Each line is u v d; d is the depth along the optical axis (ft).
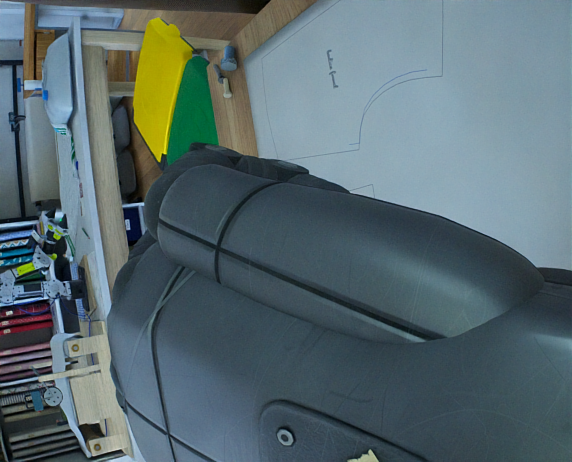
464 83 1.594
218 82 3.061
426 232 0.215
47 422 12.216
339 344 0.218
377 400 0.199
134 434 0.332
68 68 6.862
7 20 12.394
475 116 1.578
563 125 1.313
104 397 6.342
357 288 0.211
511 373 0.174
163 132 4.686
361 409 0.202
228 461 0.257
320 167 2.309
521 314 0.184
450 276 0.200
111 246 6.910
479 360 0.183
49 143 12.833
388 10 1.829
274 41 2.496
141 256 0.316
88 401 6.209
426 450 0.182
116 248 6.947
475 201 1.623
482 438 0.170
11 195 12.896
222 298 0.249
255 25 2.637
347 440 0.201
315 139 2.316
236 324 0.240
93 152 6.984
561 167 1.338
